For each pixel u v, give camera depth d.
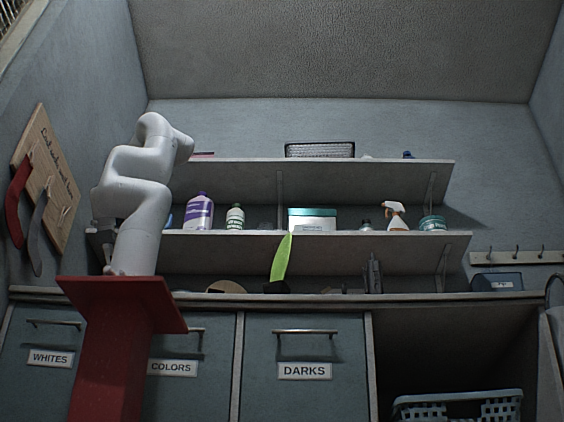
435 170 2.165
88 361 0.921
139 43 2.551
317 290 2.082
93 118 2.028
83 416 0.853
